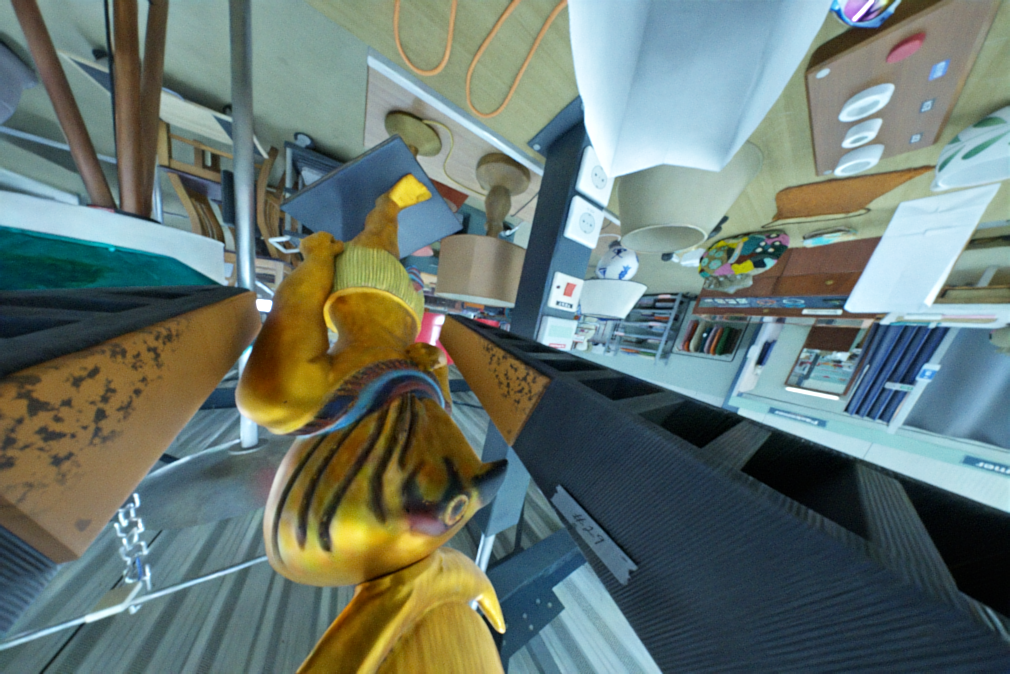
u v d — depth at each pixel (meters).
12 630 1.321
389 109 0.492
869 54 0.247
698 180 0.423
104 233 0.461
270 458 0.517
